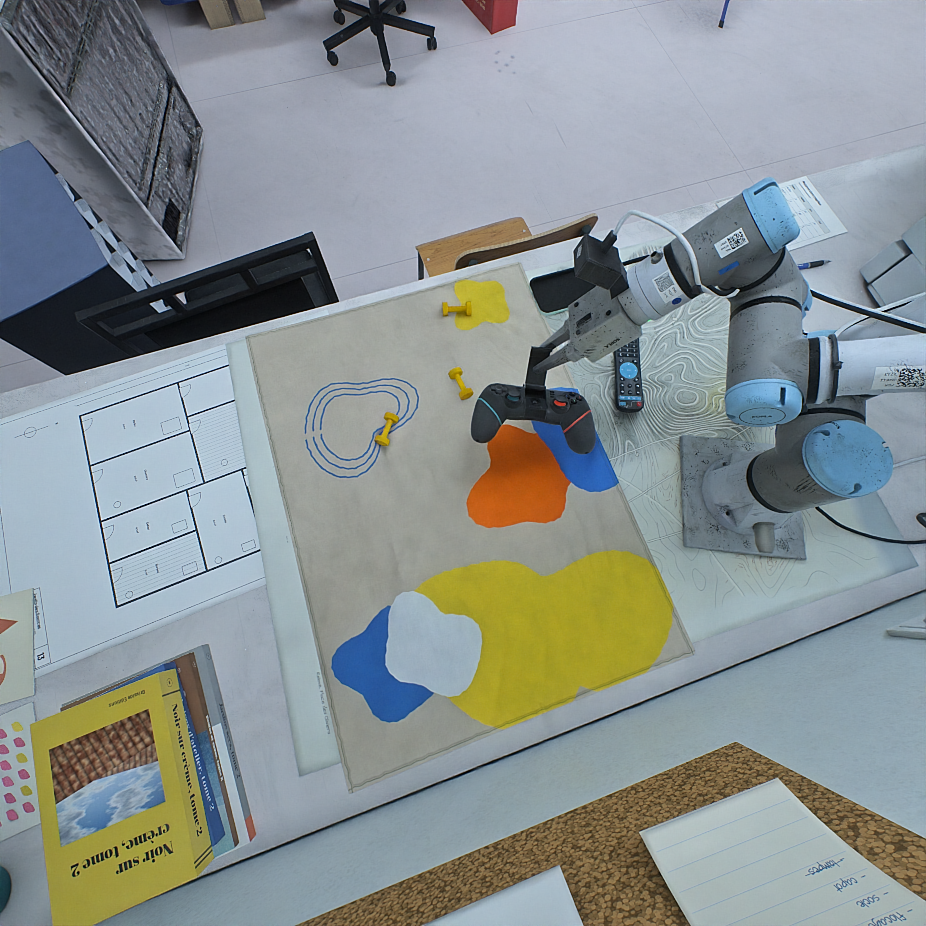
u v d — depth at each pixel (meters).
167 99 1.895
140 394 0.745
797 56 2.407
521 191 2.111
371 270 1.969
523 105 2.271
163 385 0.750
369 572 0.667
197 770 0.548
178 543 0.676
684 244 0.411
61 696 0.615
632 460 0.725
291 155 2.151
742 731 0.474
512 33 2.423
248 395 0.747
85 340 1.257
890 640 0.567
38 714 0.608
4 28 1.154
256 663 0.630
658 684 0.631
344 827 0.582
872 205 0.886
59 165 1.499
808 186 0.895
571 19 2.464
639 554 0.681
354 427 0.733
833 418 0.527
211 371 0.759
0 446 0.715
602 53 2.390
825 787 0.316
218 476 0.707
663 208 2.095
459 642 0.642
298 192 2.088
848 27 2.481
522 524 0.692
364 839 0.530
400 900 0.356
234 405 0.742
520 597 0.661
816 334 0.568
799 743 0.418
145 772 0.510
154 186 1.764
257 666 0.629
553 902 0.288
